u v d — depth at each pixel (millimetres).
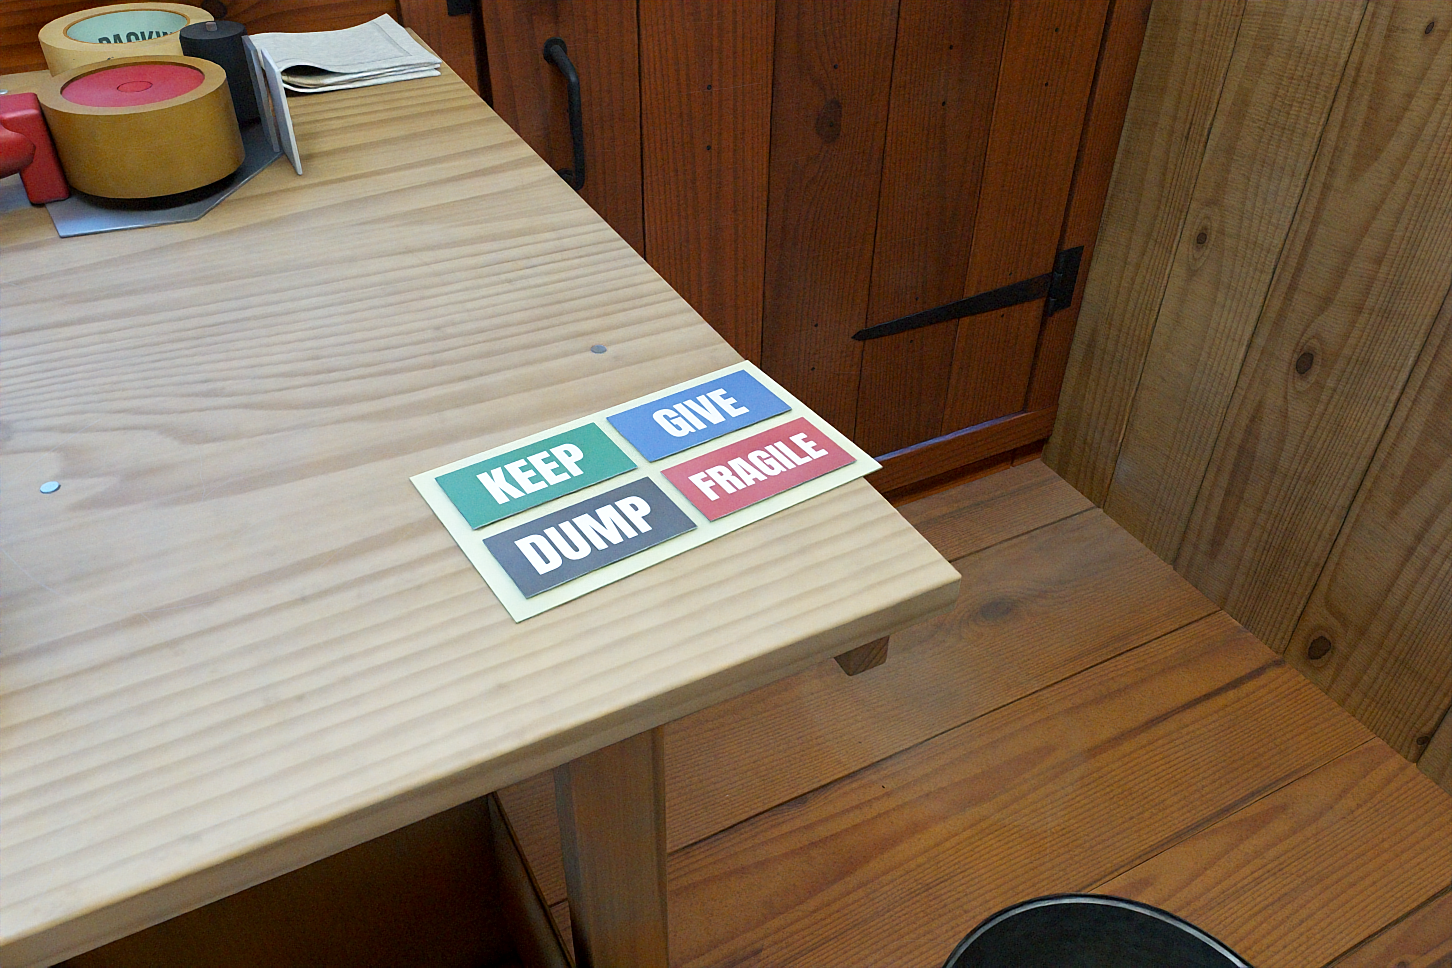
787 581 433
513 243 646
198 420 507
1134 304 1480
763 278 1272
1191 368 1425
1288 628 1403
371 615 414
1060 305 1535
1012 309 1497
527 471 478
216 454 488
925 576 436
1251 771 1288
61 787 354
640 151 1113
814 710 1346
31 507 458
